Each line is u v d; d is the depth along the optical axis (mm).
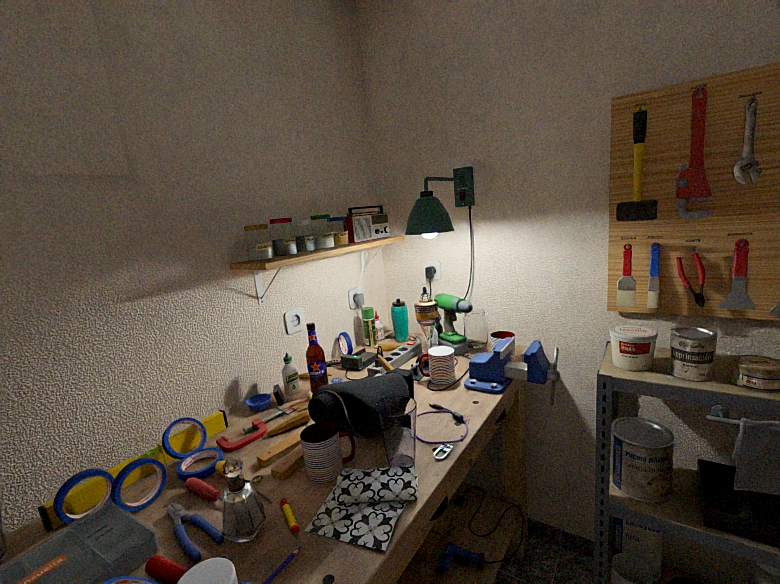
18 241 755
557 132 1262
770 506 1039
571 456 1482
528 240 1391
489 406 1037
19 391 764
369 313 1553
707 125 1033
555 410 1477
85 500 787
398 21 1480
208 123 1065
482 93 1366
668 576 1318
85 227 843
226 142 1112
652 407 1287
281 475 821
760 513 1024
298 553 637
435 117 1483
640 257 1186
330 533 667
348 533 665
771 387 900
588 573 1459
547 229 1347
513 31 1268
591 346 1352
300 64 1330
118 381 906
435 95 1464
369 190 1678
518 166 1354
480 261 1512
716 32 1005
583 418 1424
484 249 1492
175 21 983
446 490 797
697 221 1090
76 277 833
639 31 1091
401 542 654
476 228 1491
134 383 935
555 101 1246
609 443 1101
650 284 1145
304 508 735
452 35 1379
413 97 1515
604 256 1267
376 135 1648
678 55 1056
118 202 893
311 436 853
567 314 1373
